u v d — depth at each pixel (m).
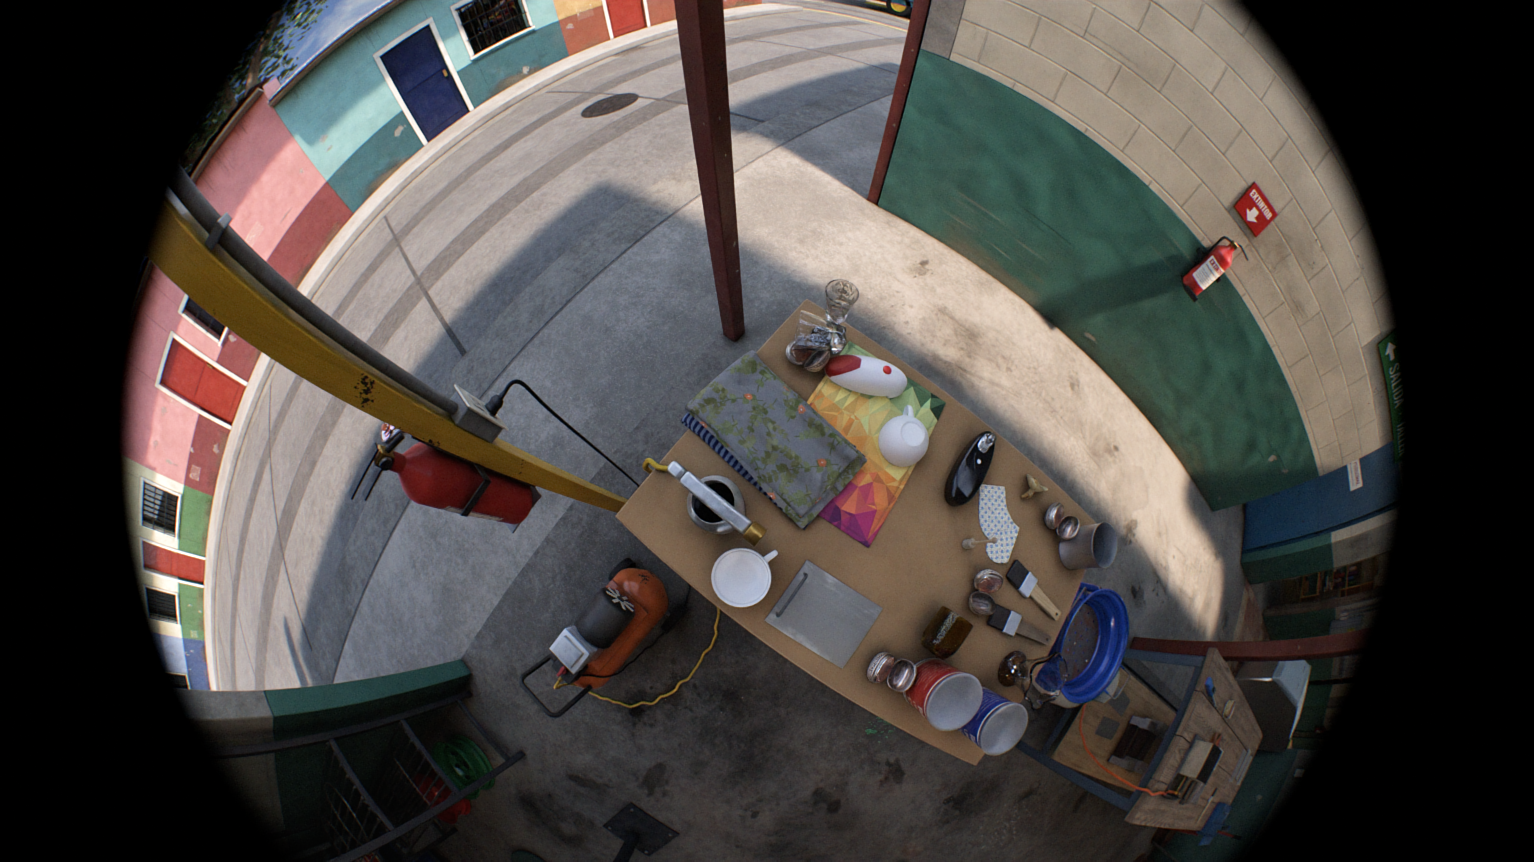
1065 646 0.753
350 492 0.314
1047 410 1.646
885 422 0.740
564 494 0.862
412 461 0.407
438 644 1.223
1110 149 0.808
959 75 1.046
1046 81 0.780
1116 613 0.709
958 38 0.867
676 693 1.242
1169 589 1.248
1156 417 1.552
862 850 0.929
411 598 1.289
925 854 0.879
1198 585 1.214
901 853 0.899
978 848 0.844
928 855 0.873
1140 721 0.760
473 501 0.518
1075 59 0.584
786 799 1.065
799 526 0.664
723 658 1.298
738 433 0.709
